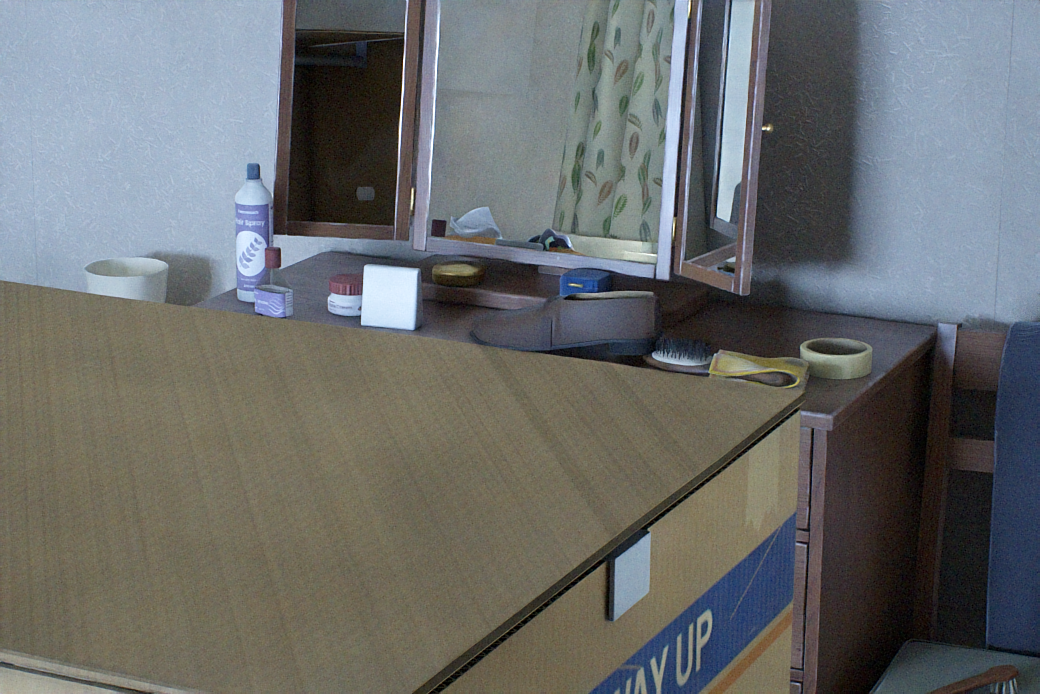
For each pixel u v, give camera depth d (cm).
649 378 146.8
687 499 129.5
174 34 393.9
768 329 347.2
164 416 138.9
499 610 111.4
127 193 404.8
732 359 321.6
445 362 149.4
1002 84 339.8
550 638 115.4
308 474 129.2
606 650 121.9
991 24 338.6
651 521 126.0
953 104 343.4
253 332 155.7
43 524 121.9
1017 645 345.3
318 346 152.6
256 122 391.3
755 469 138.5
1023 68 338.1
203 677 104.0
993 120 341.5
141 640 107.8
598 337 330.9
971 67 341.1
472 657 107.7
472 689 108.1
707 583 133.6
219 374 147.0
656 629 127.6
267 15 386.0
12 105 410.3
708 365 323.6
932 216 348.4
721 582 135.6
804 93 352.1
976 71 340.9
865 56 347.1
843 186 352.9
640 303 329.0
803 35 350.2
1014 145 341.1
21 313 159.7
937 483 343.7
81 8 400.2
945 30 341.4
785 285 360.1
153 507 124.4
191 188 399.3
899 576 350.2
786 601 146.5
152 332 155.7
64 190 409.9
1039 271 343.7
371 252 388.0
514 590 113.8
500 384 145.1
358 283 350.6
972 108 342.4
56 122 407.4
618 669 123.6
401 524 122.1
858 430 323.7
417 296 344.2
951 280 349.4
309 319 349.9
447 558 117.6
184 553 118.2
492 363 149.3
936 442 343.3
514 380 145.9
